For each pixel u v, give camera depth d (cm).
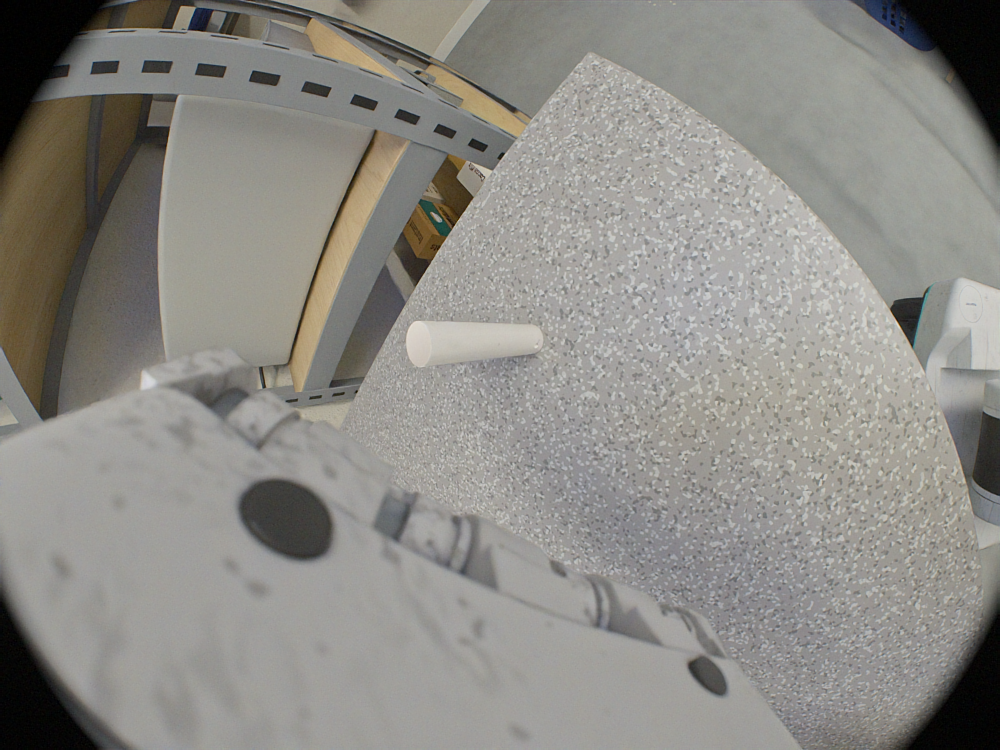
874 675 8.1
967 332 24.0
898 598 8.6
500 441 27.5
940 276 41.2
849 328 11.6
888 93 35.8
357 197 30.4
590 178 20.0
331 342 40.9
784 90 60.5
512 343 21.5
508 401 26.6
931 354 32.5
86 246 30.8
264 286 33.8
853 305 11.3
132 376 33.2
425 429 34.0
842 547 11.8
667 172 16.8
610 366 20.9
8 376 10.3
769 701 13.1
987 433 16.8
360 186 29.9
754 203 14.0
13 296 11.5
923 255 44.3
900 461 9.8
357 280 35.0
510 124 68.0
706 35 69.8
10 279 10.4
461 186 80.0
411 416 35.4
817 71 50.2
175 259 23.7
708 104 78.4
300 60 14.0
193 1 27.8
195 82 10.7
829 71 47.3
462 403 30.0
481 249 26.8
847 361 11.8
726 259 15.6
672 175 16.6
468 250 27.7
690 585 18.0
